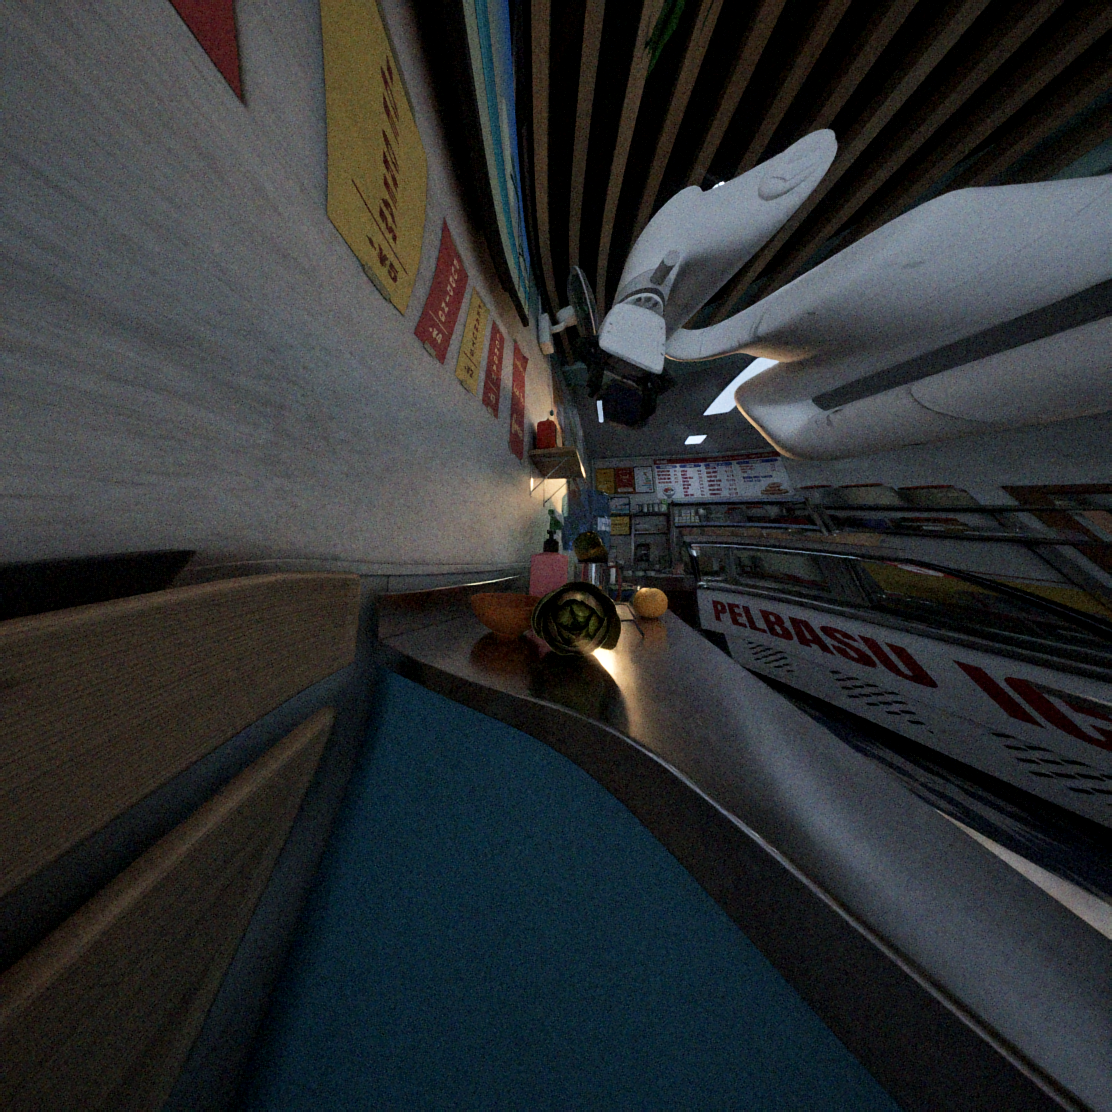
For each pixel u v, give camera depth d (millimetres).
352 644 184
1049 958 130
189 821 140
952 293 290
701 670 217
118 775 117
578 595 247
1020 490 2955
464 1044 159
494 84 491
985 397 297
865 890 120
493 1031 154
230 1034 205
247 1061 216
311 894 215
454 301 446
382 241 288
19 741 105
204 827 137
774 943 116
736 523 3205
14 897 141
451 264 436
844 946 112
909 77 967
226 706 130
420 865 182
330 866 213
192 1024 151
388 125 329
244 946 199
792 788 141
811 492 3251
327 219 237
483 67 444
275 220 203
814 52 892
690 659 234
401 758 206
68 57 163
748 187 269
